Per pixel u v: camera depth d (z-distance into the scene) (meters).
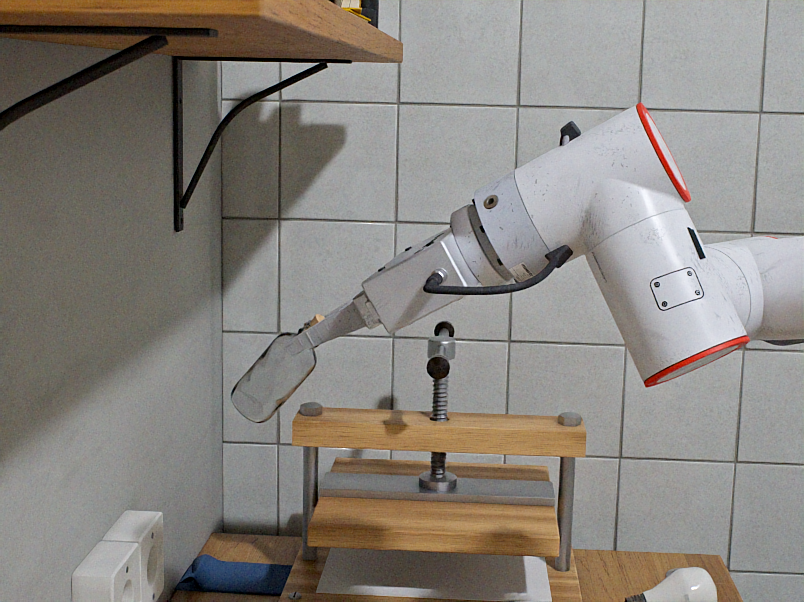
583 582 1.456
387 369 1.622
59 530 1.007
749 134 1.541
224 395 1.642
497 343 1.607
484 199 0.885
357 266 1.601
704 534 1.634
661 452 1.618
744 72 1.528
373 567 1.408
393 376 1.624
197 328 1.484
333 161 1.580
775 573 1.639
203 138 1.482
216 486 1.624
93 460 1.092
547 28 1.534
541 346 1.604
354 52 1.034
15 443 0.904
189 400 1.454
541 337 1.602
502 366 1.612
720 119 1.540
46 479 0.972
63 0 0.534
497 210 0.875
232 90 1.572
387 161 1.575
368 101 1.564
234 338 1.628
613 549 1.647
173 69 1.327
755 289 0.876
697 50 1.527
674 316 0.823
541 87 1.547
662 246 0.833
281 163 1.584
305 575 1.382
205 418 1.544
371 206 1.586
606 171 0.846
